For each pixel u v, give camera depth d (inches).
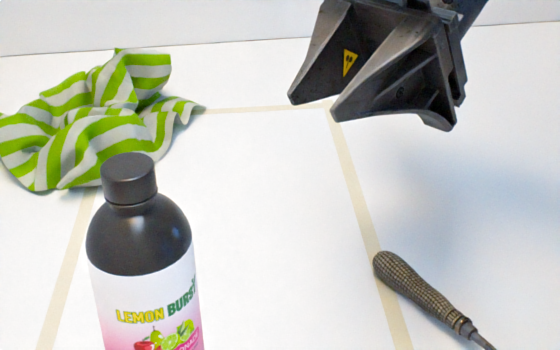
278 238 23.76
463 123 29.67
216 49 38.31
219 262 22.88
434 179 26.21
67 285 22.37
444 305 19.47
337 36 17.50
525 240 22.86
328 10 17.82
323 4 18.02
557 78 32.72
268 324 20.36
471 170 26.57
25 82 36.15
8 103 34.13
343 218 24.50
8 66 38.11
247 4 38.07
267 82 34.32
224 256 23.13
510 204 24.58
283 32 38.89
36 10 38.10
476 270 21.77
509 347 19.05
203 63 36.80
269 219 24.72
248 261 22.83
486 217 24.03
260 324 20.38
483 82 32.85
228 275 22.31
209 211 25.36
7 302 21.87
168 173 27.74
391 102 17.43
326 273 22.09
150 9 38.15
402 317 20.25
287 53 37.23
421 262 22.26
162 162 28.49
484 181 25.89
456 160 27.23
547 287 20.94
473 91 32.13
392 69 16.87
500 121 29.61
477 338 18.53
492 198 24.95
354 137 29.24
